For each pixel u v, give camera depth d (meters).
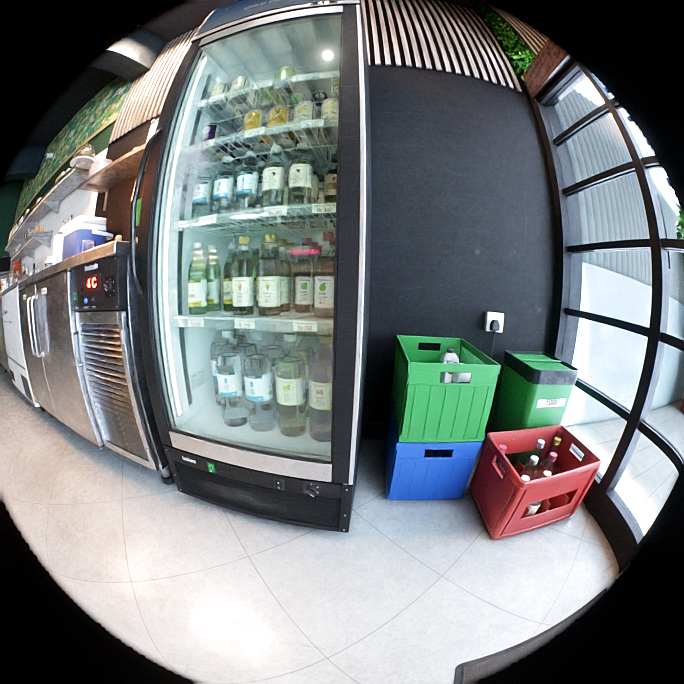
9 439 0.554
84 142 1.170
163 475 0.817
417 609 0.408
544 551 0.470
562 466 0.715
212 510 0.749
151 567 0.437
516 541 0.559
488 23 0.523
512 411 0.936
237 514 0.754
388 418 1.281
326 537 0.693
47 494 0.463
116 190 1.241
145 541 0.525
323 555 0.619
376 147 1.018
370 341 1.216
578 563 0.341
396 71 0.881
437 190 1.025
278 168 0.632
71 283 0.621
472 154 0.950
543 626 0.176
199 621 0.317
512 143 0.888
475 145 0.935
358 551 0.636
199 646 0.232
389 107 0.953
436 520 0.738
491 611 0.334
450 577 0.496
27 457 0.560
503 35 0.526
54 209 1.311
